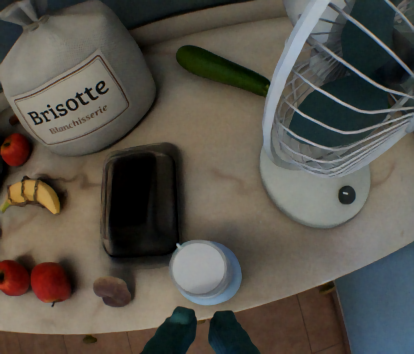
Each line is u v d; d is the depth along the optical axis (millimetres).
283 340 1050
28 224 428
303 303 1109
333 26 161
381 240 347
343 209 350
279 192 374
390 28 123
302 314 1089
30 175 471
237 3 514
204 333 1109
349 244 353
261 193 402
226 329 176
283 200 370
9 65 295
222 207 401
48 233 416
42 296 310
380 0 96
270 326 1087
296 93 467
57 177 459
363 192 356
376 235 351
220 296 280
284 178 375
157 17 519
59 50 284
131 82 394
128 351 1098
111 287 330
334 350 986
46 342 1126
